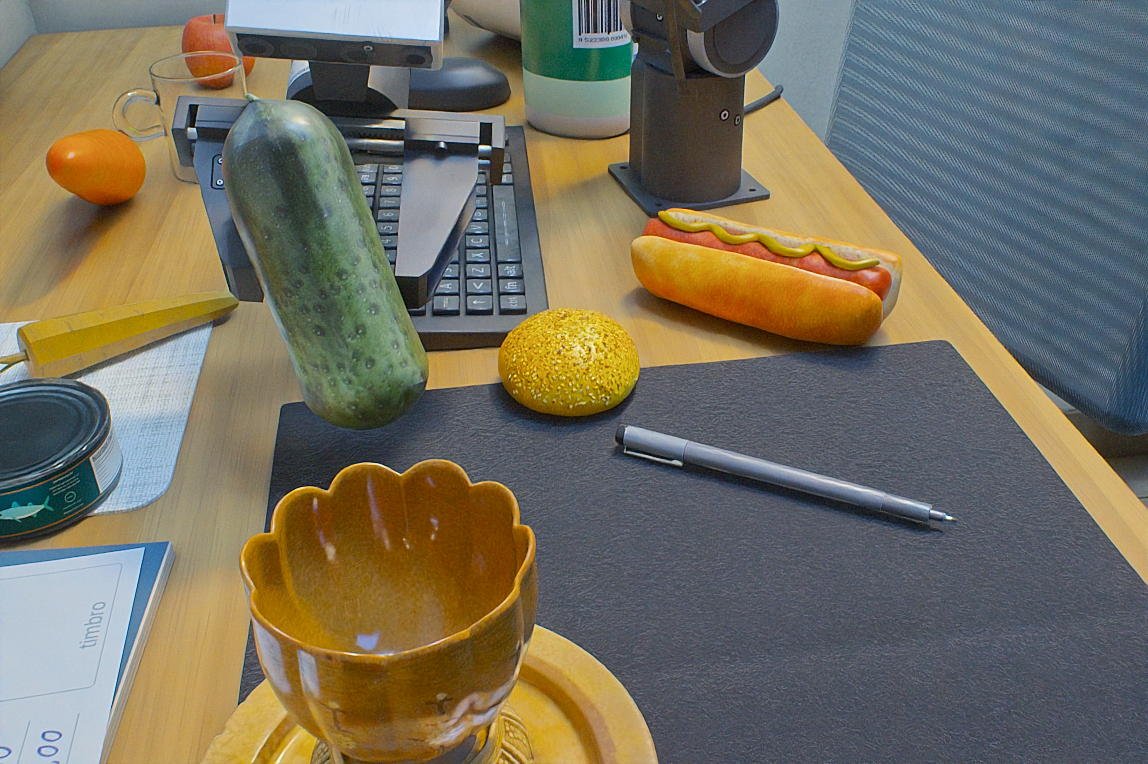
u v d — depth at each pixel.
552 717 0.374
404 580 0.340
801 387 0.579
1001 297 0.881
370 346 0.466
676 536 0.485
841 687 0.412
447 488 0.327
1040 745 0.390
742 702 0.407
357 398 0.471
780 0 1.283
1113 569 0.461
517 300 0.642
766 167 0.829
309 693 0.275
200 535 0.499
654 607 0.449
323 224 0.448
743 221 0.753
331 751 0.329
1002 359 0.603
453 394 0.582
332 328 0.461
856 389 0.577
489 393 0.582
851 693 0.410
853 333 0.592
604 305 0.663
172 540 0.497
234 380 0.605
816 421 0.554
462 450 0.541
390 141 0.523
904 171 0.961
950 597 0.450
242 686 0.420
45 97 1.003
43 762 0.387
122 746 0.404
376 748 0.285
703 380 0.587
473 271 0.670
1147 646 0.424
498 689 0.288
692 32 0.693
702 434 0.547
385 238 0.703
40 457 0.498
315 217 0.446
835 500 0.503
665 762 0.387
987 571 0.462
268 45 0.477
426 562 0.340
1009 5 0.830
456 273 0.667
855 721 0.399
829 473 0.519
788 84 1.339
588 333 0.559
